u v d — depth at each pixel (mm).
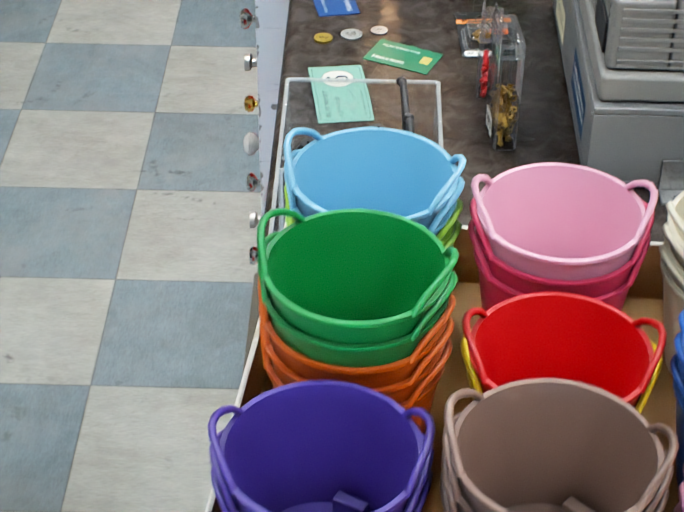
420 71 1823
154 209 3065
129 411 2593
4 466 2485
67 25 3670
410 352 1014
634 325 1072
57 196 3098
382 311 1111
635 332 1071
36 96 3407
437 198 1110
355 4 1957
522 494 1007
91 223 3025
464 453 945
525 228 1221
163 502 2425
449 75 1819
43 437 2540
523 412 974
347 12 1940
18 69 3501
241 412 966
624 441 955
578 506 988
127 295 2844
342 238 1086
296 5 1957
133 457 2505
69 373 2668
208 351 2719
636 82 1562
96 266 2914
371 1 1967
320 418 1004
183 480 2464
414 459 953
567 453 988
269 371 1060
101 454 2510
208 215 3051
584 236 1219
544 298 1100
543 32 1906
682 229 1102
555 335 1116
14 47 3582
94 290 2855
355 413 997
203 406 2604
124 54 3561
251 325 1261
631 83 1563
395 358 1008
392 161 1210
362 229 1083
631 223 1168
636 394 1015
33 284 2867
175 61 3538
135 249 2958
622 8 1522
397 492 990
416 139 1192
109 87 3442
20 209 3060
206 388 2641
